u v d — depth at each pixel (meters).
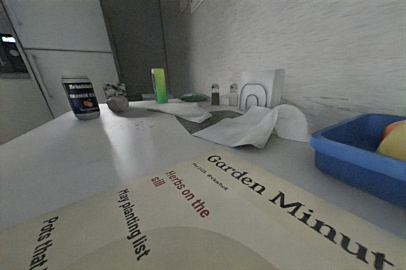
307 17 0.425
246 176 0.165
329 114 0.421
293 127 0.280
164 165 0.197
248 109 0.496
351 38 0.350
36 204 0.138
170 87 2.221
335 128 0.195
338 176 0.157
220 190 0.145
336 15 0.367
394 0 0.286
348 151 0.137
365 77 0.342
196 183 0.155
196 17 1.041
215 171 0.174
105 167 0.195
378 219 0.118
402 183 0.117
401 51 0.290
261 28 0.572
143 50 1.940
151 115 0.473
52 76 1.213
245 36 0.655
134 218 0.117
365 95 0.347
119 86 0.566
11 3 1.006
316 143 0.161
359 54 0.343
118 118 0.443
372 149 0.221
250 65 0.661
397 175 0.114
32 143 0.275
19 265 0.088
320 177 0.168
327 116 0.426
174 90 2.030
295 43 0.468
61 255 0.093
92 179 0.171
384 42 0.307
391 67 0.305
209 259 0.090
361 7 0.327
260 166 0.191
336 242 0.098
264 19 0.552
